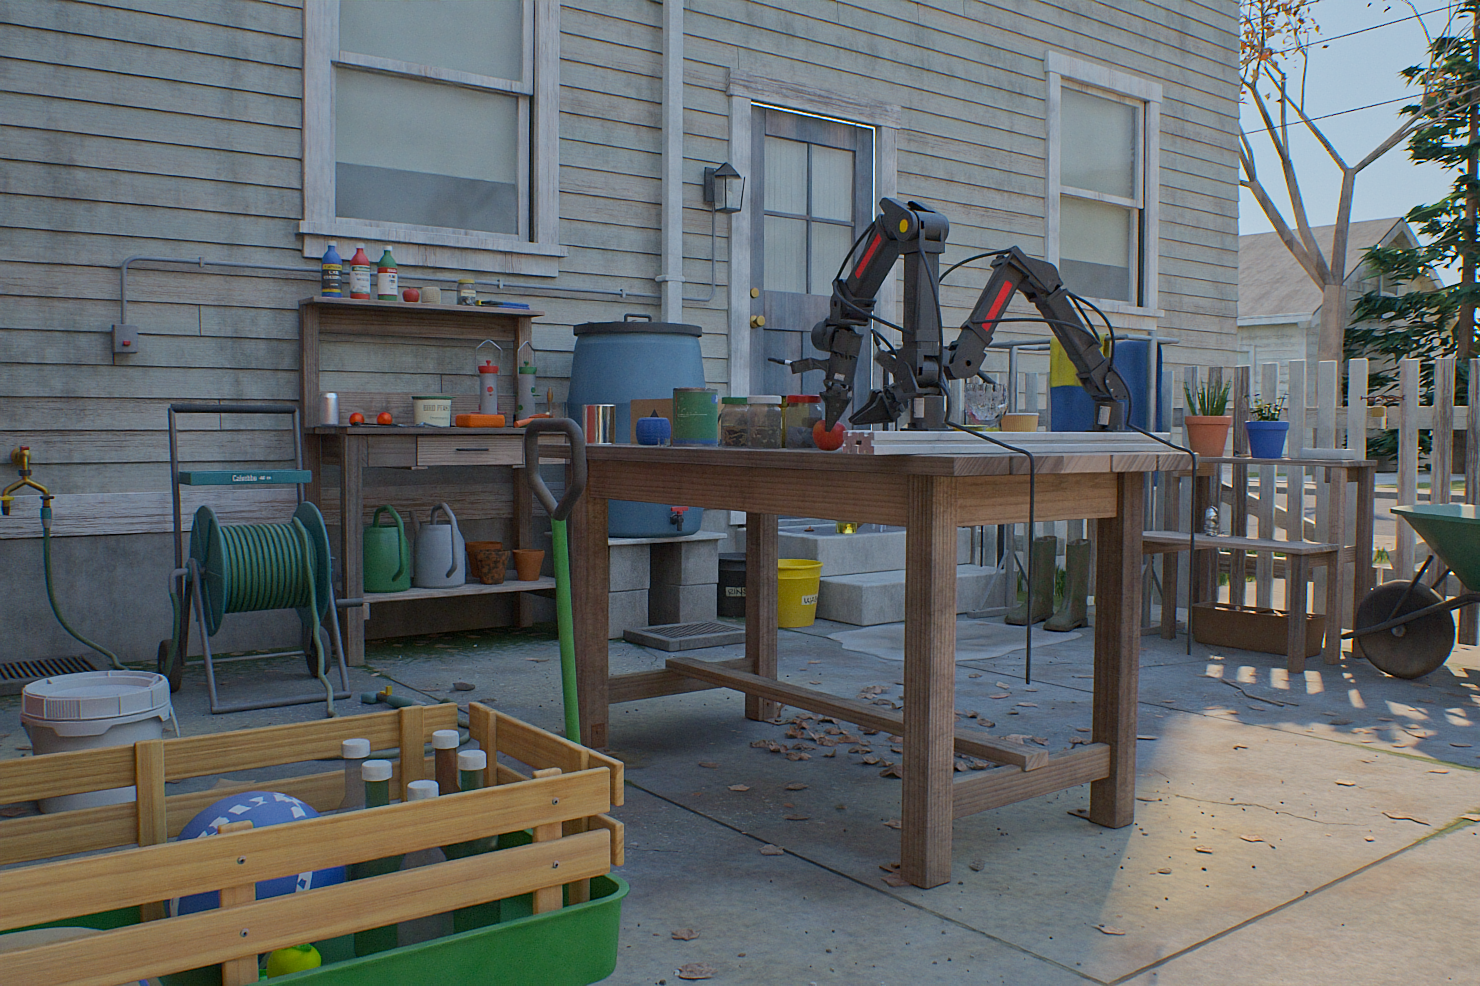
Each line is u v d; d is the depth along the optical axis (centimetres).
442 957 126.3
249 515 464.4
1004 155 709.9
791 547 570.5
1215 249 843.2
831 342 249.8
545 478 541.5
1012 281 254.3
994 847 252.2
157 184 440.9
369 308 481.5
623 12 553.8
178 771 147.9
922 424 226.1
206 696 386.1
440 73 505.6
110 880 107.0
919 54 665.7
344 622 437.9
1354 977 189.3
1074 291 830.3
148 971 109.2
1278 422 468.0
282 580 381.1
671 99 558.5
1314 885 229.0
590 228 549.7
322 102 472.3
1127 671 262.2
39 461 421.4
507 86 523.9
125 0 430.2
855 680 420.8
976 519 234.4
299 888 133.4
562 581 155.8
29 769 137.9
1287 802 281.3
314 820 118.2
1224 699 390.9
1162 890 227.6
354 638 437.0
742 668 358.4
